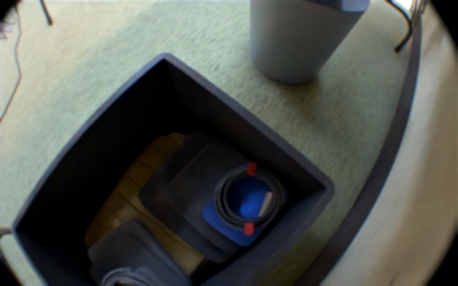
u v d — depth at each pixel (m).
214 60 0.661
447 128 0.283
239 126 0.395
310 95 0.627
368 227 0.393
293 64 0.528
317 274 0.426
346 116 0.608
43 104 0.631
